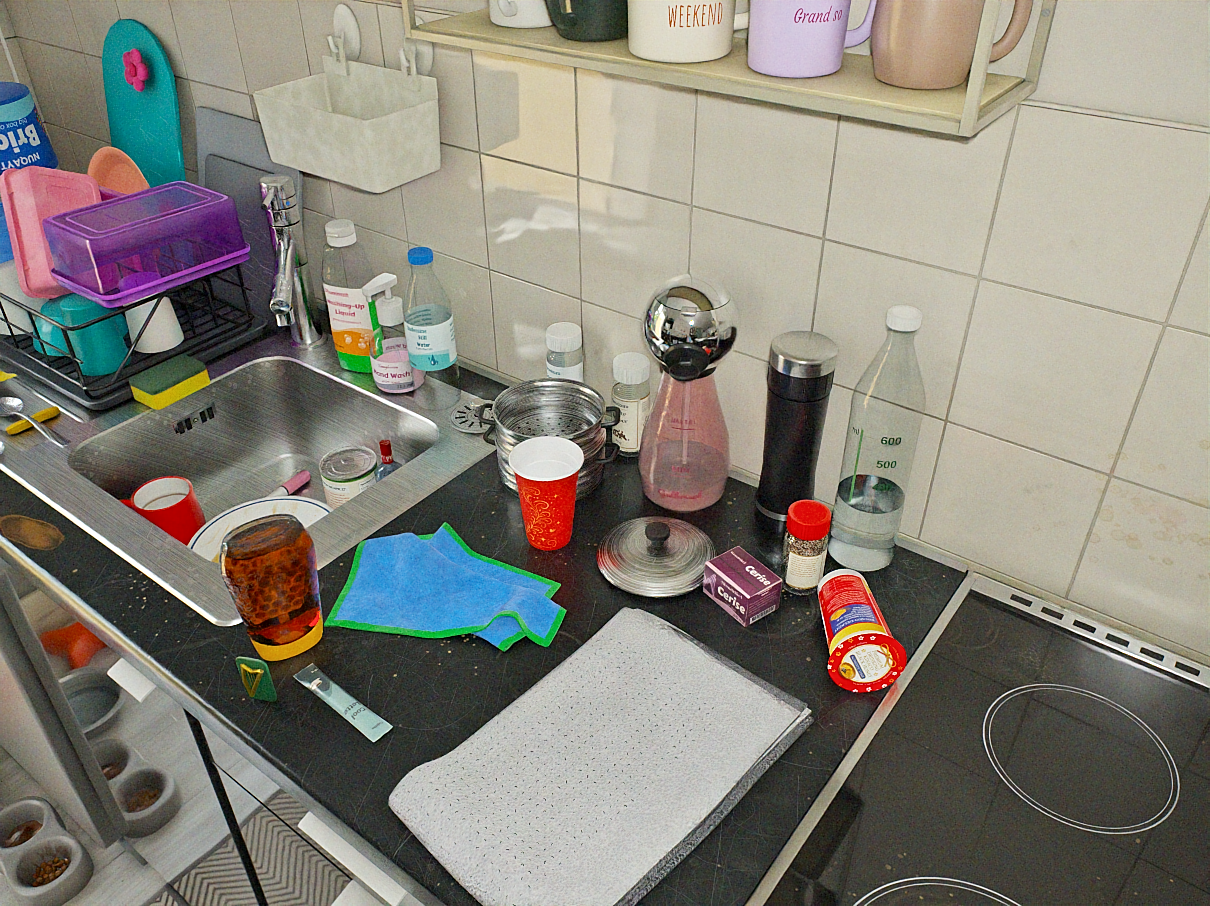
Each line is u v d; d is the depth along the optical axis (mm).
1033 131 796
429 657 945
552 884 719
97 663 1165
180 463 1380
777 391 987
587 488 1135
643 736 839
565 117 1088
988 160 828
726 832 784
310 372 1416
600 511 1128
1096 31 743
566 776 807
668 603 1001
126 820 1543
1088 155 779
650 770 809
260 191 1331
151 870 1757
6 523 1126
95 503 1151
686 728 845
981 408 940
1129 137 755
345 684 918
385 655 948
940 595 1005
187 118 1562
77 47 1671
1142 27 723
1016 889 725
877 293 951
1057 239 824
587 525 1107
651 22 816
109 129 1734
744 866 760
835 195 930
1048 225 823
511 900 710
